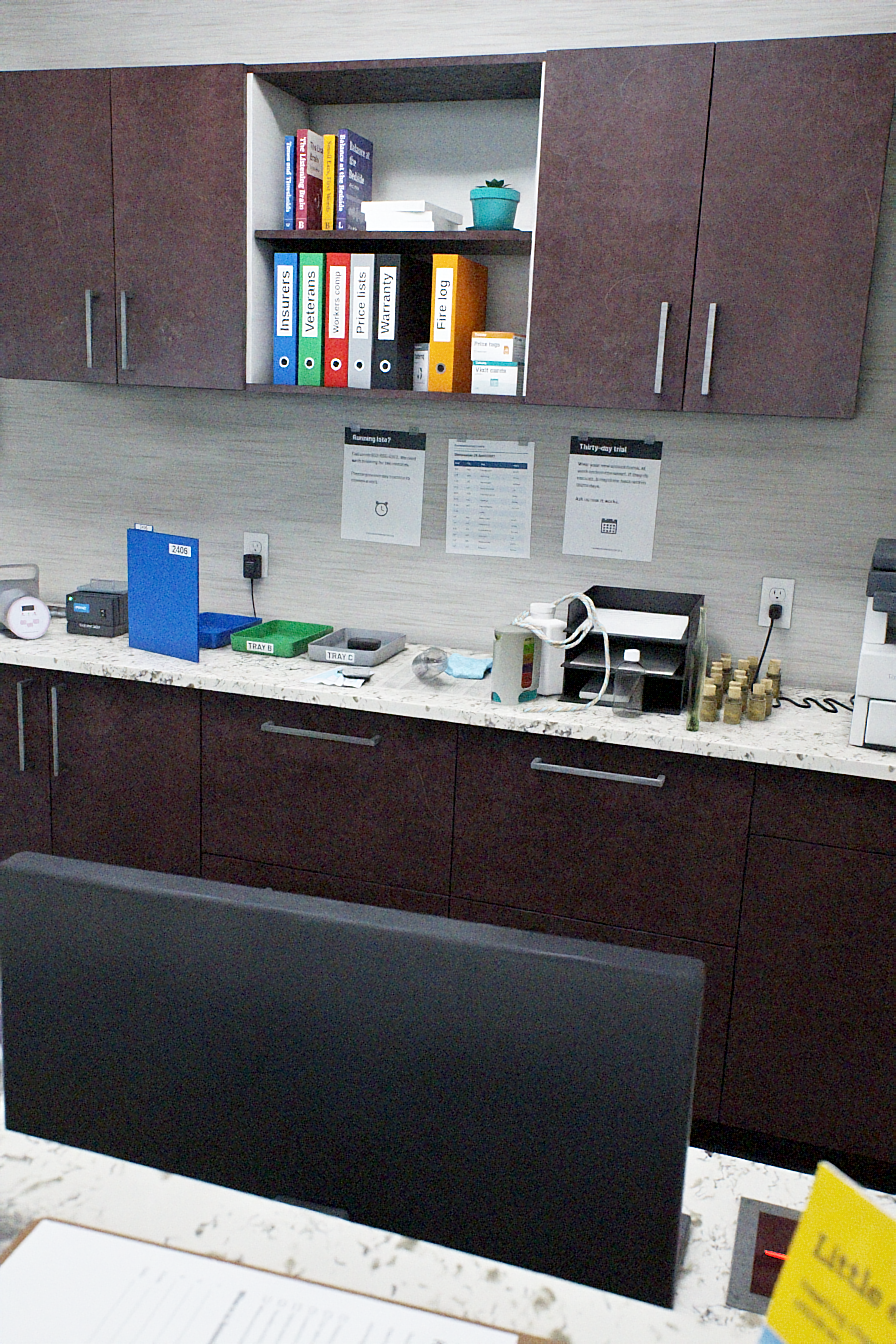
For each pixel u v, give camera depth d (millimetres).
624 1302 664
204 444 3166
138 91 2682
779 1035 2408
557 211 2447
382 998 864
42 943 935
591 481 2859
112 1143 957
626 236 2414
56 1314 633
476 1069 856
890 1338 417
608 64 2361
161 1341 618
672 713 2495
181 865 2786
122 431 3236
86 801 2836
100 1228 699
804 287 2329
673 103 2338
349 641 2934
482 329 2818
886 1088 2361
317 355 2722
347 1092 889
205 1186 743
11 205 2839
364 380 2698
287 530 3140
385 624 3105
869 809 2262
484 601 3006
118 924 912
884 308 2587
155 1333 623
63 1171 752
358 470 3042
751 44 2275
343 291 2673
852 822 2277
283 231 2673
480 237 2538
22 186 2820
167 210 2717
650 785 2389
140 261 2763
